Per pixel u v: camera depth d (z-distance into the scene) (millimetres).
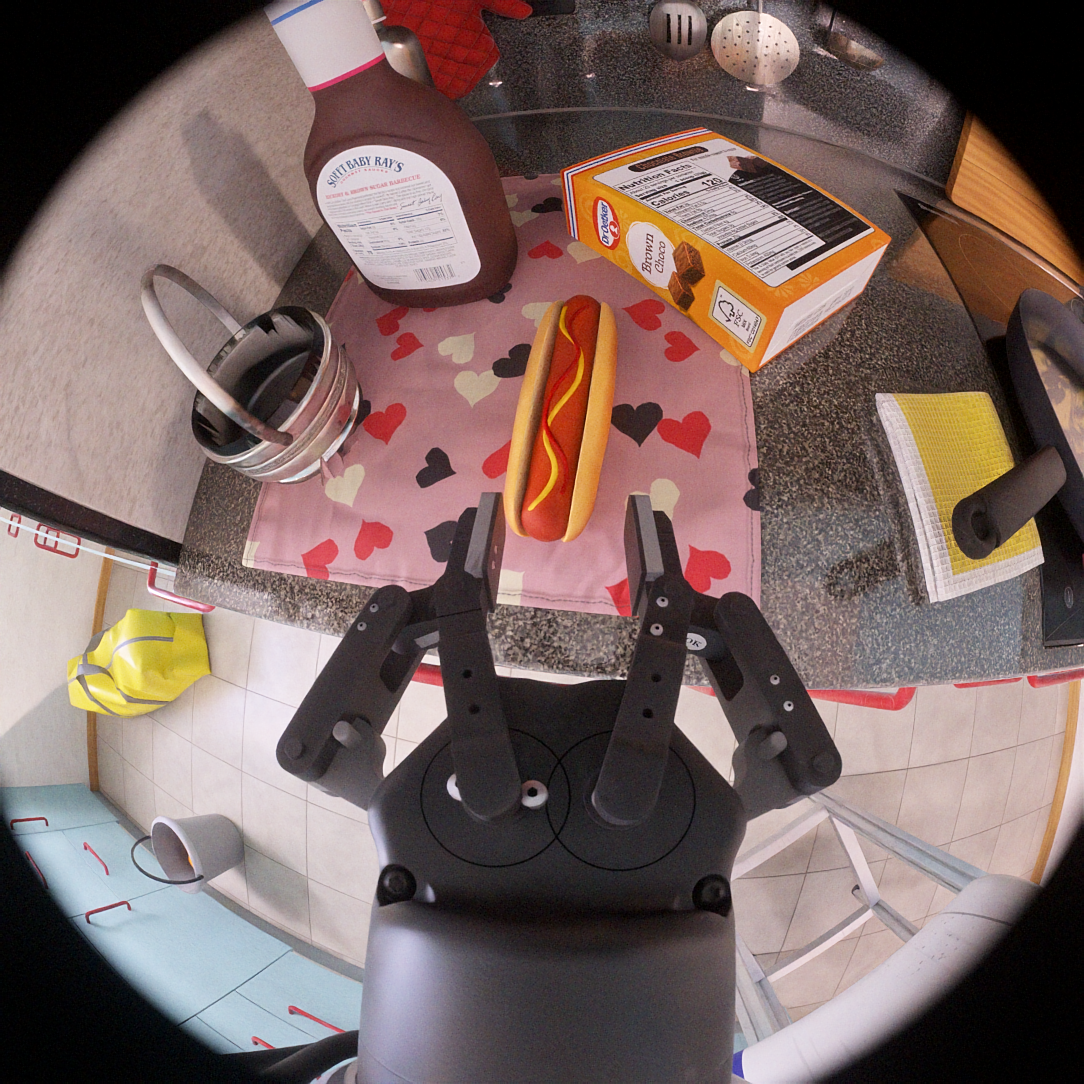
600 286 262
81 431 160
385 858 70
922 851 418
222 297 256
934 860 376
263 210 263
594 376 207
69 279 116
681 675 93
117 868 731
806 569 200
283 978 671
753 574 203
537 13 218
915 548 192
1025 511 122
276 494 254
